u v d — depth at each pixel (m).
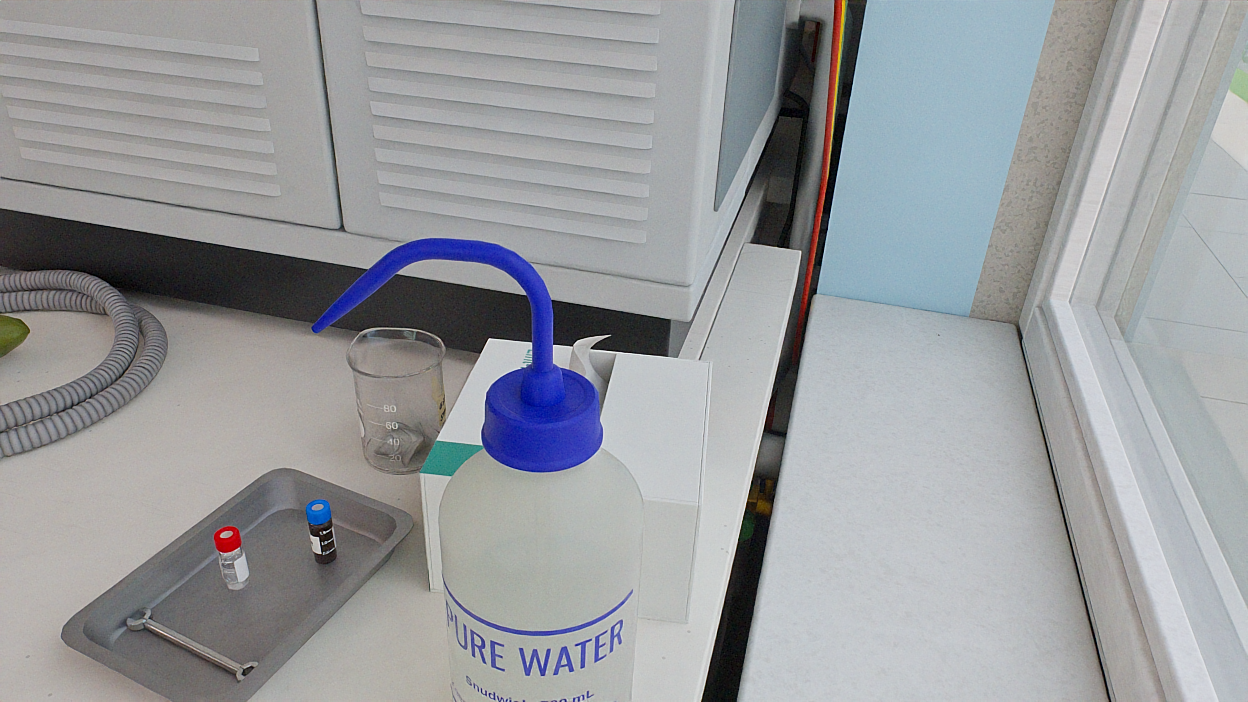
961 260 0.858
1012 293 0.860
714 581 0.457
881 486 0.640
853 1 1.177
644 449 0.428
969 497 0.633
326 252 0.582
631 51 0.465
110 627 0.406
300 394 0.588
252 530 0.471
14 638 0.407
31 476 0.504
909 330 0.847
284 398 0.583
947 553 0.582
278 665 0.393
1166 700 0.440
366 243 0.570
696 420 0.451
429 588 0.442
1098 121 0.730
